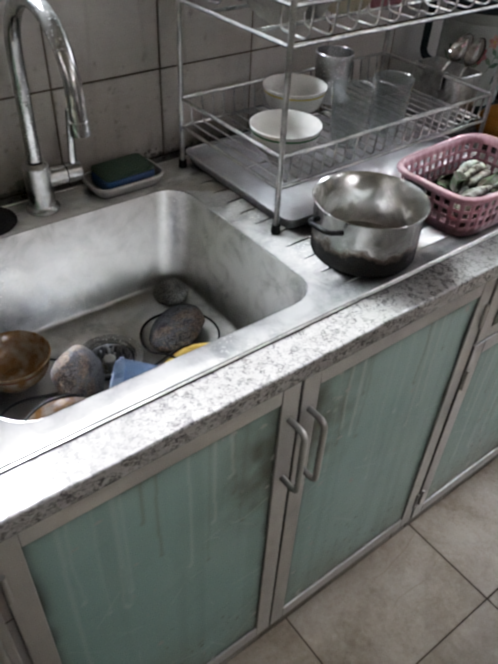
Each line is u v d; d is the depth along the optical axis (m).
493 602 1.441
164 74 1.115
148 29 1.052
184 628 1.049
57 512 0.669
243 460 0.862
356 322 0.852
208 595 1.036
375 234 0.870
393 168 1.192
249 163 1.181
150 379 0.750
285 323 0.839
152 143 1.178
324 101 1.206
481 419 1.425
